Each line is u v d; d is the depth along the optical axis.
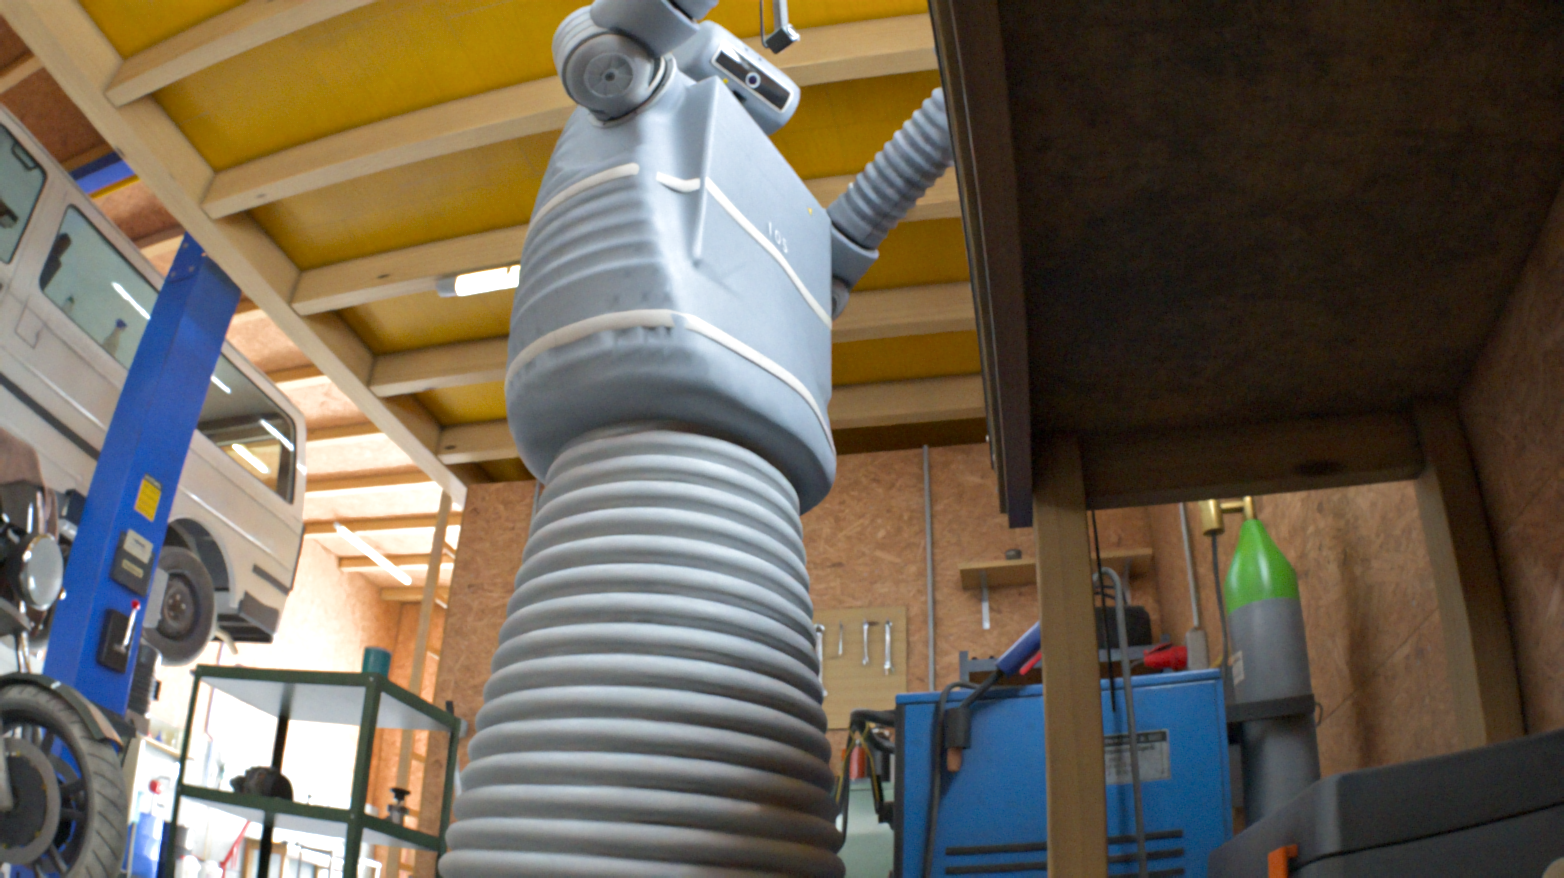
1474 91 0.634
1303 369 1.014
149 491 3.611
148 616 3.545
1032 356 1.031
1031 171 0.797
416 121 2.957
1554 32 0.555
